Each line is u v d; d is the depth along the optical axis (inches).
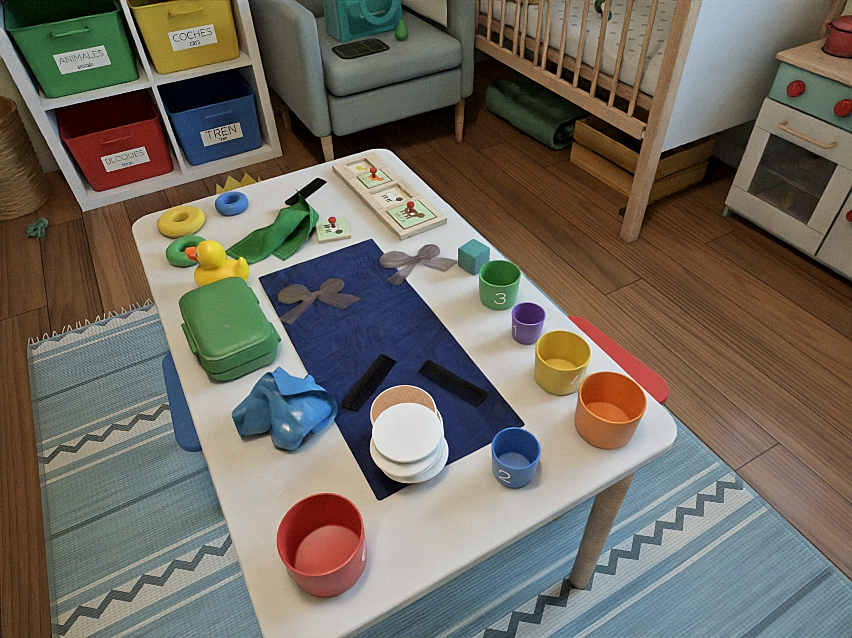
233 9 80.39
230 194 45.57
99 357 62.65
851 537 46.38
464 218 79.28
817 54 62.10
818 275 68.76
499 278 37.54
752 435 53.39
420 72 80.16
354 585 24.74
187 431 41.62
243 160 90.42
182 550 47.13
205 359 31.50
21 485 52.05
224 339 32.12
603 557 45.68
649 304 66.14
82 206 82.86
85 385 59.90
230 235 43.05
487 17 83.77
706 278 69.00
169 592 44.79
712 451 52.33
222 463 29.20
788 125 64.96
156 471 52.43
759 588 43.65
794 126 64.42
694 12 55.51
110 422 56.46
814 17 65.76
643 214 71.82
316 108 77.60
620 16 75.35
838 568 44.70
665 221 77.36
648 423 30.11
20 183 80.28
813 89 61.27
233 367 32.15
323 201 45.91
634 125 66.58
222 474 28.76
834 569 44.47
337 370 33.27
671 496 49.15
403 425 27.58
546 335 31.83
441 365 33.31
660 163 75.85
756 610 42.55
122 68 76.19
